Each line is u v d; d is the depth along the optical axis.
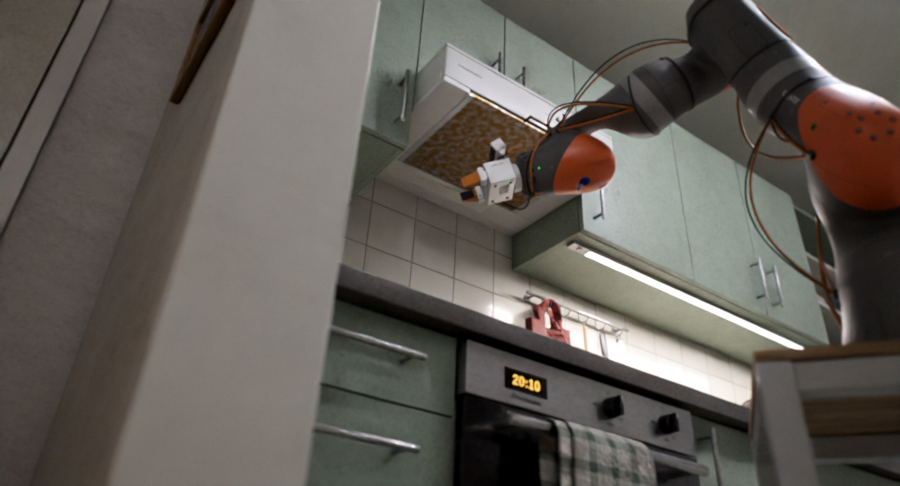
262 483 0.582
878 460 1.037
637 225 2.141
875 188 1.006
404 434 1.050
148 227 1.076
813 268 2.987
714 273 2.299
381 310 1.114
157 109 1.687
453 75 1.676
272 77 0.772
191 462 0.555
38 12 1.585
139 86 1.684
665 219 2.256
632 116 1.367
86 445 0.811
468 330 1.167
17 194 1.395
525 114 1.789
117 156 1.576
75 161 1.513
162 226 0.936
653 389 1.389
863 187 1.014
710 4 1.269
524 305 2.159
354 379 1.038
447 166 1.950
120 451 0.528
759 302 2.400
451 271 2.034
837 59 2.669
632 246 2.076
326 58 0.835
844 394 0.797
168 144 1.288
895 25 2.516
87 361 1.135
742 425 1.556
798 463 0.754
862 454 1.034
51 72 1.544
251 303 0.644
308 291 0.686
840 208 1.073
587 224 1.986
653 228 2.189
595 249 2.059
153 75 1.720
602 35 2.620
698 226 2.366
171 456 0.548
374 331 1.095
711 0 1.266
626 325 2.425
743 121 2.998
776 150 3.156
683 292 2.249
